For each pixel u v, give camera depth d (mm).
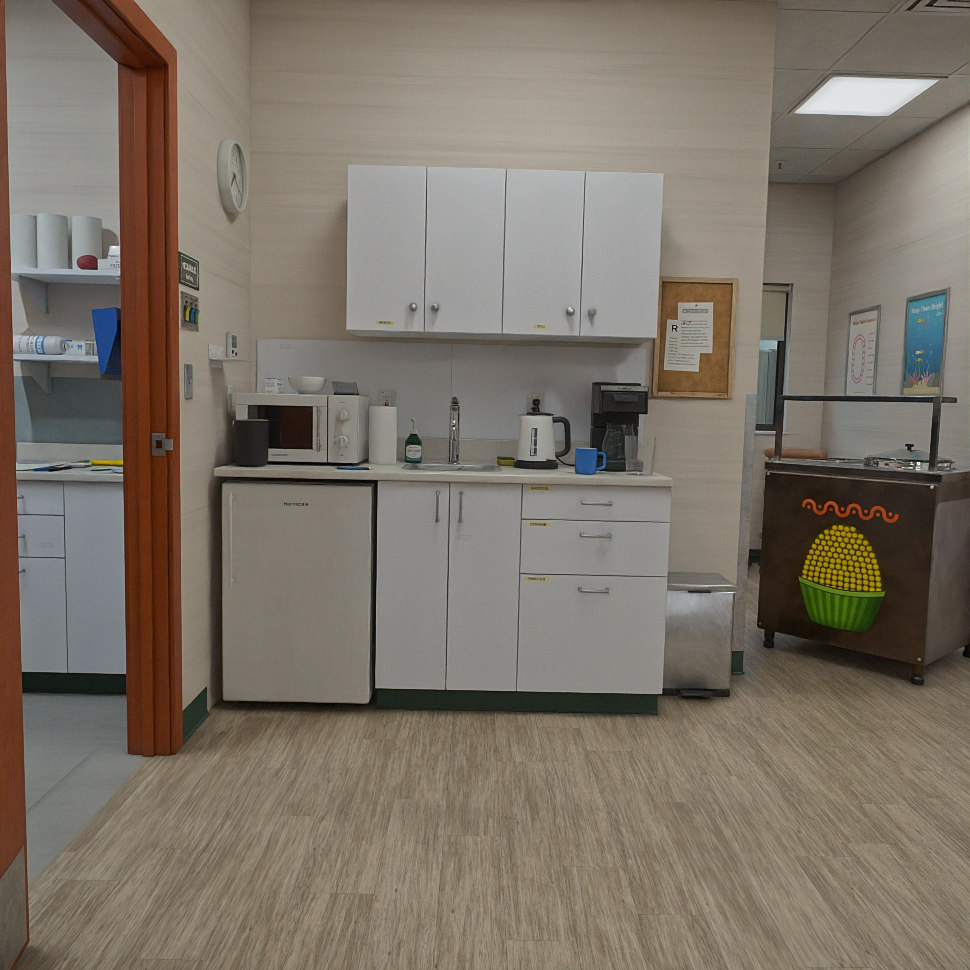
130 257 2556
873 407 5503
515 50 3443
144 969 1688
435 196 3191
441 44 3438
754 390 3581
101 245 3425
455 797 2464
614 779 2609
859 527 3711
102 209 3483
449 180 3187
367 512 3028
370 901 1939
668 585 3340
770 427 6417
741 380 3577
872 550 3673
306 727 2964
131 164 2531
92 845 2149
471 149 3477
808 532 3887
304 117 3458
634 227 3210
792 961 1762
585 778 2611
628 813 2392
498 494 3027
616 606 3069
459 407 3453
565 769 2673
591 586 3061
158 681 2678
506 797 2472
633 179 3194
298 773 2596
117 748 2746
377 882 2017
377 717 3075
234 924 1841
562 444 3575
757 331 3558
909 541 3557
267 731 2919
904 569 3577
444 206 3195
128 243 2552
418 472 3013
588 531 3043
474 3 3425
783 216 6185
